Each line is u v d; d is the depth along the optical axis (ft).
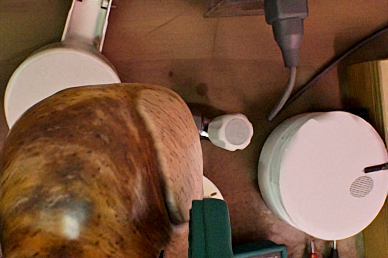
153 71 1.396
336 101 1.598
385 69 1.452
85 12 1.305
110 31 1.355
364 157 1.410
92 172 0.387
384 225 1.518
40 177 0.395
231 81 1.475
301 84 1.554
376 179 1.425
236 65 1.480
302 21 1.140
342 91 1.605
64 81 1.107
